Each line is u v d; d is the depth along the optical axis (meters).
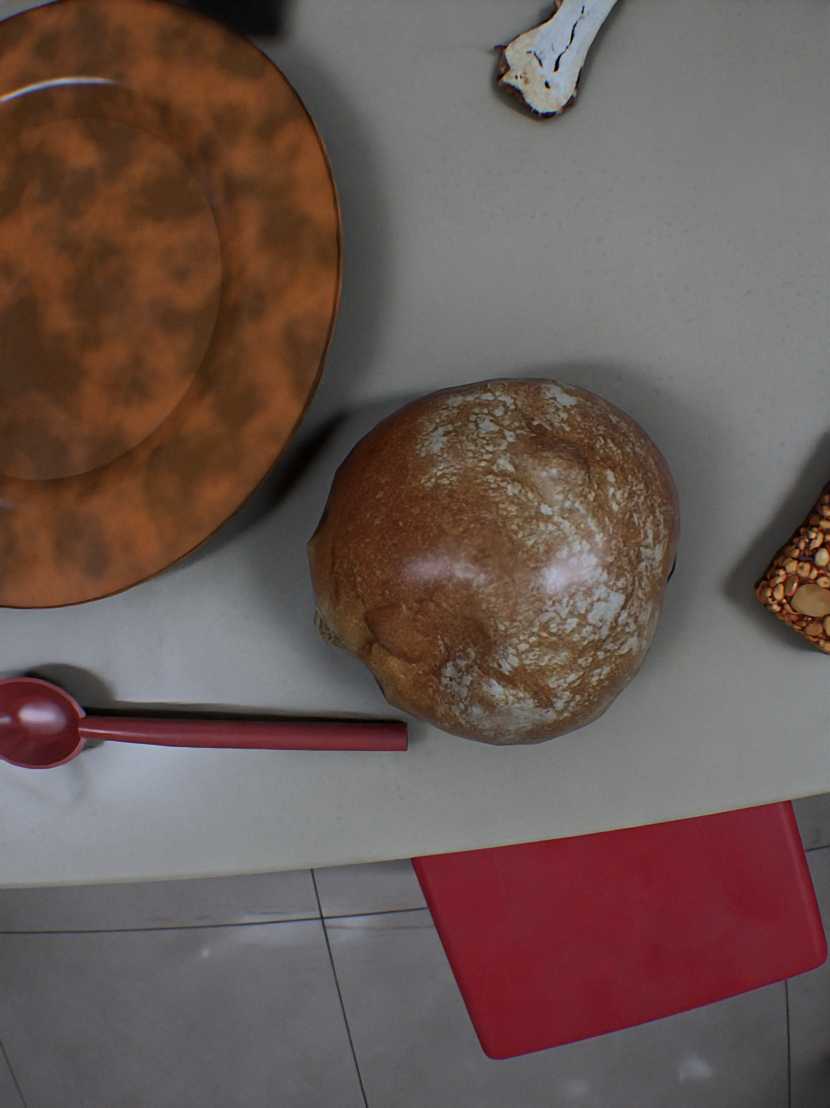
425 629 0.192
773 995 0.958
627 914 0.530
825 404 0.227
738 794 0.236
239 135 0.230
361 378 0.245
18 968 1.102
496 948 0.544
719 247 0.229
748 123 0.225
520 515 0.180
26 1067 1.114
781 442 0.229
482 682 0.190
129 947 1.073
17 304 0.254
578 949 0.536
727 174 0.227
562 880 0.535
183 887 1.056
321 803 0.253
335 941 1.031
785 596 0.219
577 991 0.537
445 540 0.182
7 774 0.268
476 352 0.240
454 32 0.236
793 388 0.228
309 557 0.216
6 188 0.253
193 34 0.229
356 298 0.244
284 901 1.037
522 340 0.238
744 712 0.234
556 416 0.193
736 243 0.228
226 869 0.258
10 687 0.256
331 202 0.225
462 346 0.240
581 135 0.232
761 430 0.230
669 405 0.233
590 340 0.235
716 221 0.228
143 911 1.066
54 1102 1.111
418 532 0.185
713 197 0.228
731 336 0.230
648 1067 0.984
